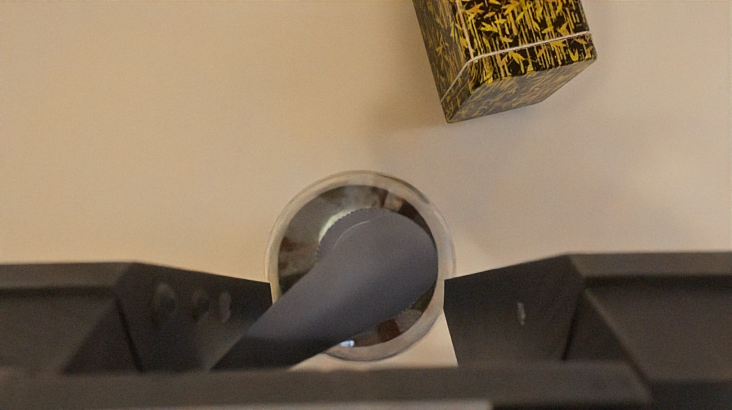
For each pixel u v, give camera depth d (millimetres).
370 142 272
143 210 257
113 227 254
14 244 249
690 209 284
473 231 271
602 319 52
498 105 261
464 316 119
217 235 258
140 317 60
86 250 252
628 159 284
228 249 258
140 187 258
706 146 290
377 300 84
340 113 273
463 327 121
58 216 253
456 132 277
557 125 283
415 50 282
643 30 296
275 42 275
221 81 269
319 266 84
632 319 51
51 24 265
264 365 81
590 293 55
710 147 290
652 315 52
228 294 96
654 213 282
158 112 264
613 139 285
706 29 300
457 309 128
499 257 270
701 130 291
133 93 264
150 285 63
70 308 53
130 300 58
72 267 57
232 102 268
